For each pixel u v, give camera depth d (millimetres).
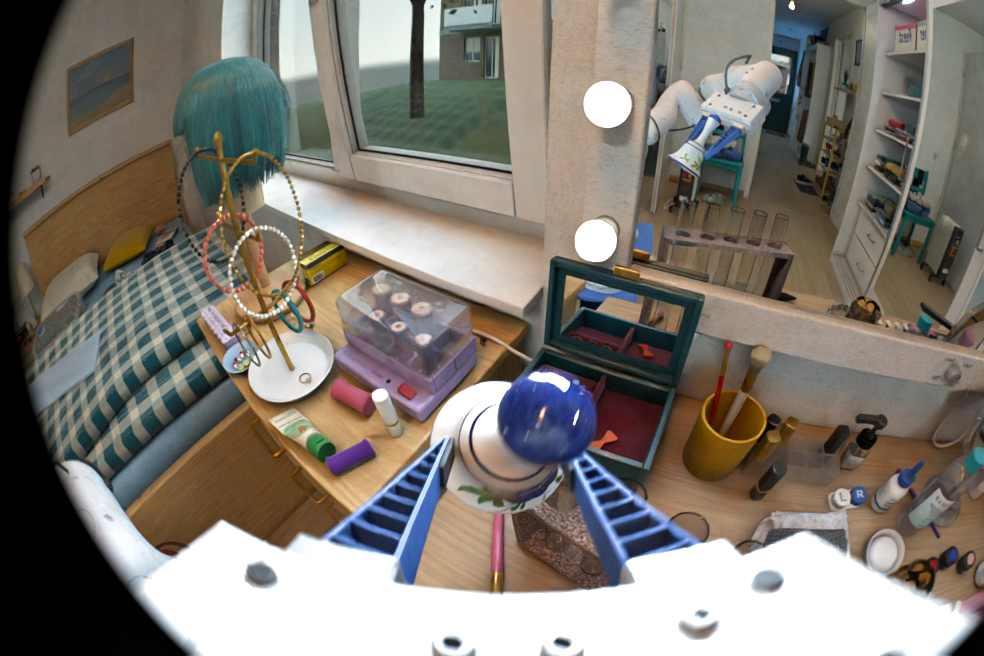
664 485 399
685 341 433
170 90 1171
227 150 377
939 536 192
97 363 325
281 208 792
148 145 1121
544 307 592
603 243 390
